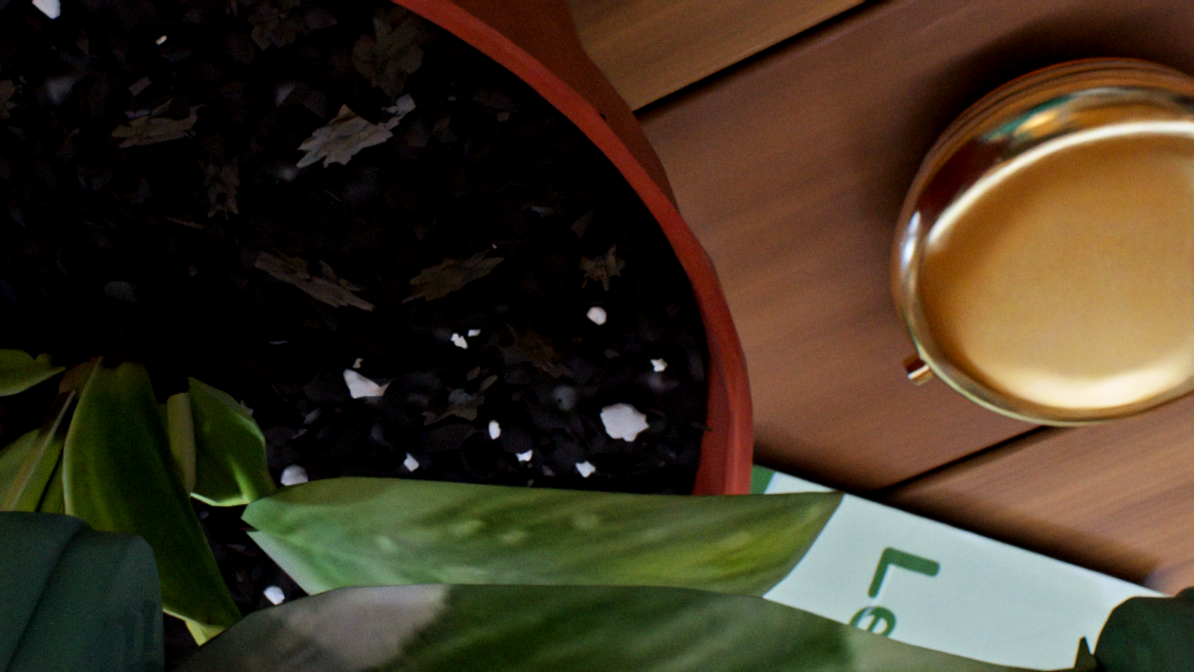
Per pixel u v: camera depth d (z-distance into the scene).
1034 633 0.263
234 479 0.153
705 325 0.149
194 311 0.157
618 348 0.155
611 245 0.151
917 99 0.224
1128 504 0.255
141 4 0.142
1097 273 0.212
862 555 0.260
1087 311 0.215
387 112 0.143
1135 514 0.255
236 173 0.149
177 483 0.141
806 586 0.261
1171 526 0.256
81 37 0.146
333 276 0.154
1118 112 0.201
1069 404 0.224
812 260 0.240
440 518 0.131
